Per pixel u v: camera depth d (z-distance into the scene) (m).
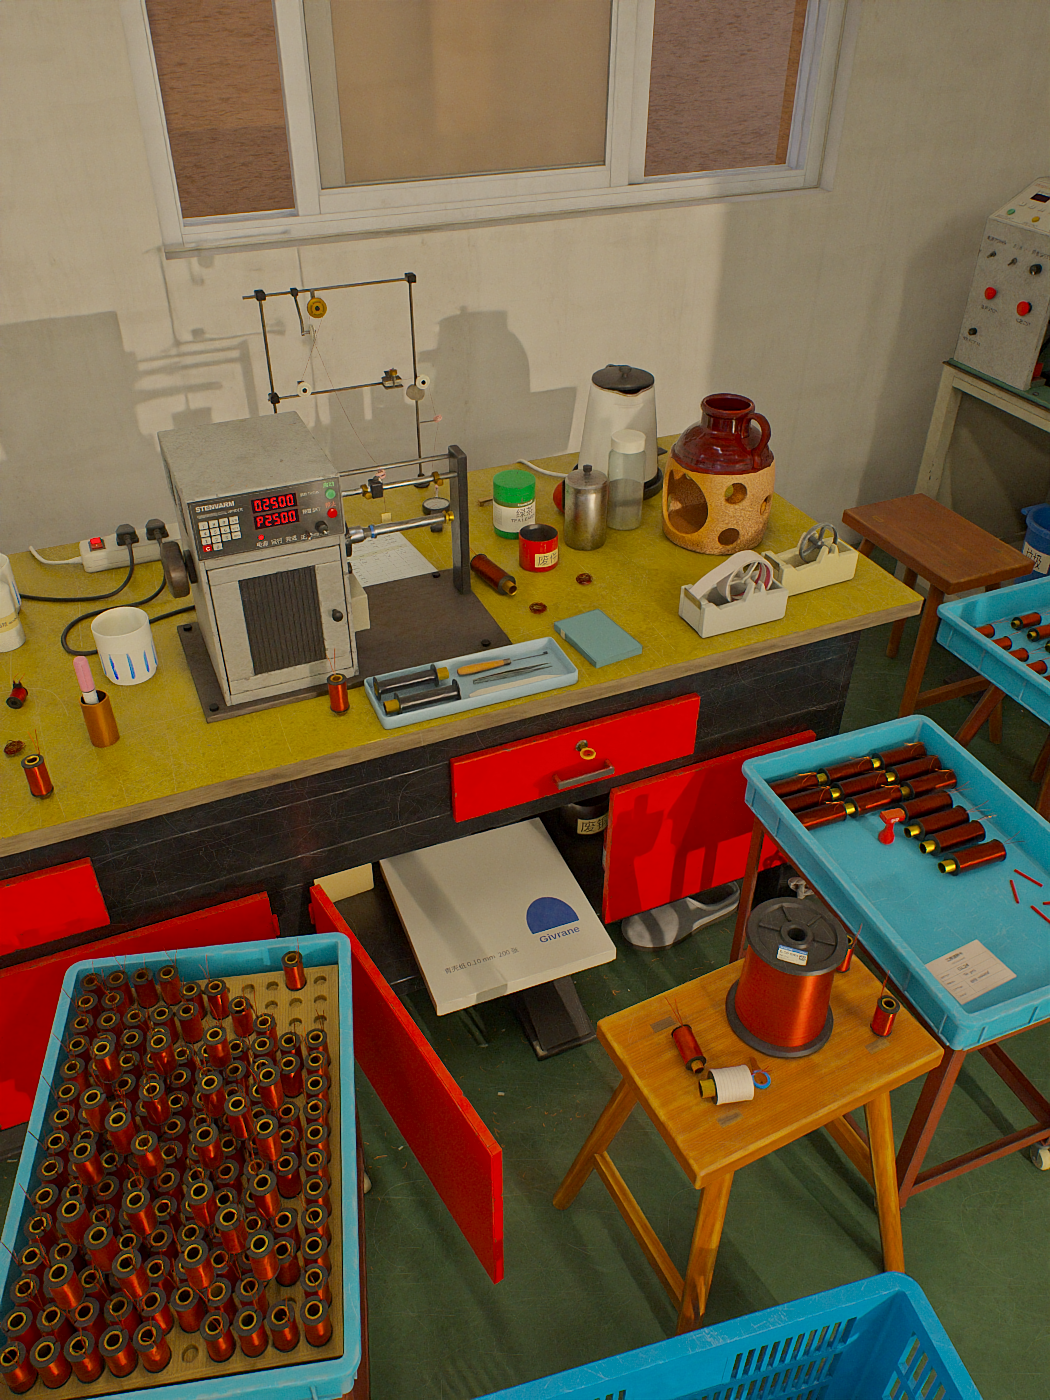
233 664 1.494
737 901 2.232
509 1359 1.558
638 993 2.081
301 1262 1.152
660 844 1.924
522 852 2.074
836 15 2.600
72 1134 1.242
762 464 1.824
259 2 3.495
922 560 2.402
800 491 3.320
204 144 3.653
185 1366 1.070
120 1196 1.176
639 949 2.160
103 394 2.341
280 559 1.434
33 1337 1.067
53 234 2.138
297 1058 1.298
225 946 1.460
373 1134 1.841
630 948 2.170
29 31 1.948
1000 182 2.988
